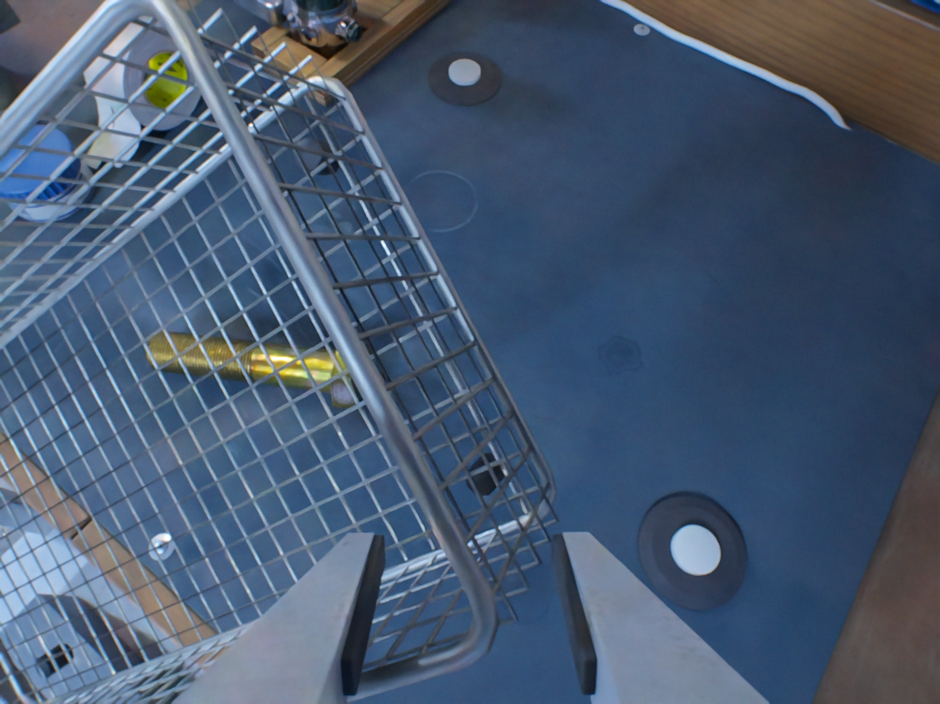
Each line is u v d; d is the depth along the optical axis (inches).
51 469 13.17
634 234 16.52
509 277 15.76
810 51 18.14
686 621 12.32
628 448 13.87
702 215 16.90
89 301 14.99
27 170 15.02
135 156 17.05
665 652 3.14
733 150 18.01
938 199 17.48
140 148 17.18
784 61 18.81
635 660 3.08
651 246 16.37
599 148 17.84
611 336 15.12
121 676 7.21
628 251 16.27
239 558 12.52
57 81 3.62
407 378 3.66
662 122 18.40
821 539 13.14
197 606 12.10
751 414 14.35
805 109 18.87
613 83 19.05
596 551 4.20
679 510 13.07
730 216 16.92
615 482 13.52
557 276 15.83
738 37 19.13
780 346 15.18
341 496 5.74
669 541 12.78
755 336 15.28
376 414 3.23
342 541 4.36
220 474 13.26
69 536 12.75
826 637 12.29
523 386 14.44
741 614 12.42
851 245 16.64
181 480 13.17
